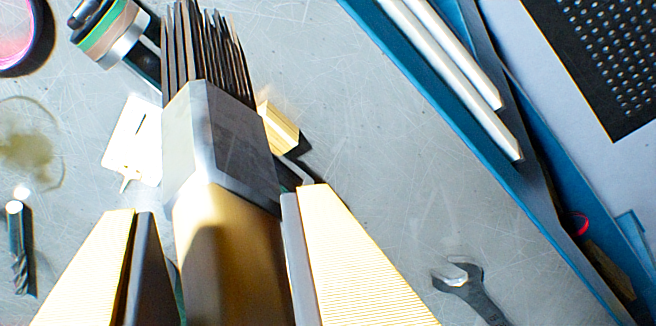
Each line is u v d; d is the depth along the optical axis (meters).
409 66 0.381
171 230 0.463
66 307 0.054
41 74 0.372
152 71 0.337
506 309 0.526
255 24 0.351
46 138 0.405
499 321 0.528
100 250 0.062
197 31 0.121
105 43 0.314
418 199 0.440
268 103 0.384
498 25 1.339
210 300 0.073
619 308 0.579
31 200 0.444
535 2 1.295
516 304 0.522
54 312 0.053
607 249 1.429
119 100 0.385
